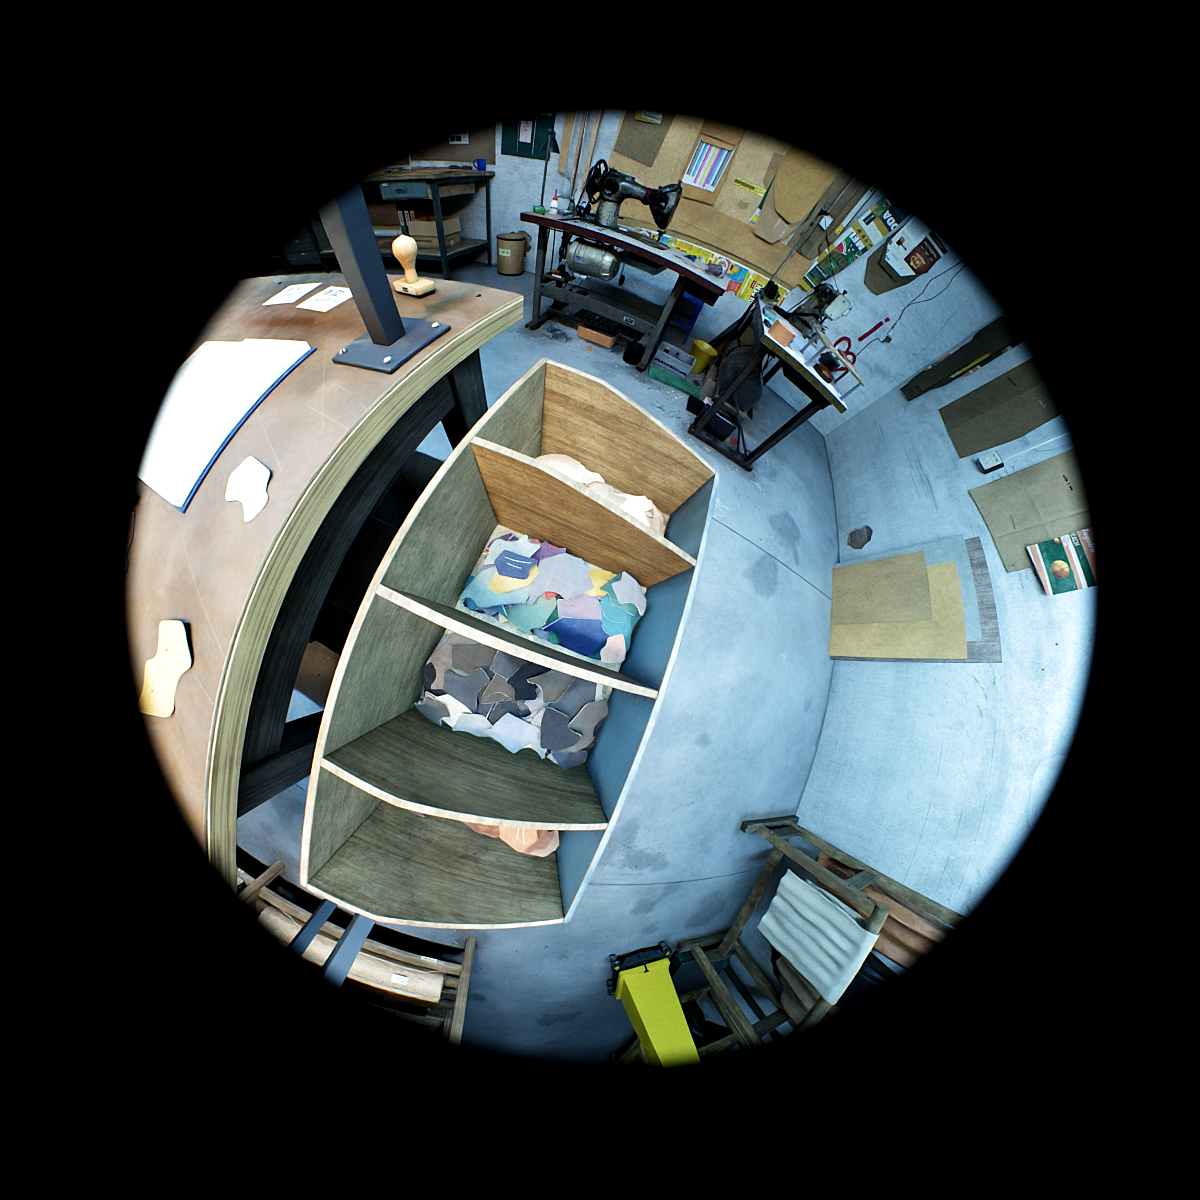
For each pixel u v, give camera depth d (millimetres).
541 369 322
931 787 566
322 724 160
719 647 1184
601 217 615
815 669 1384
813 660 1390
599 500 316
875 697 1080
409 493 842
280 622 157
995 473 574
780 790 1151
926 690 804
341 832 174
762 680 1231
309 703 618
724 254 1023
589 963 632
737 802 1059
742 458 1461
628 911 778
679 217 842
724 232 860
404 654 304
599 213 597
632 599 465
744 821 1037
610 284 1517
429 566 302
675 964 671
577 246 688
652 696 328
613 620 453
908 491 1177
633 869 847
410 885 178
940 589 859
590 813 290
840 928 354
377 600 213
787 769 1189
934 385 898
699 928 826
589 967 622
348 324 140
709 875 928
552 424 455
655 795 958
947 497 885
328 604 544
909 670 938
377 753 214
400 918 127
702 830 977
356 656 197
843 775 1033
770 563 1402
